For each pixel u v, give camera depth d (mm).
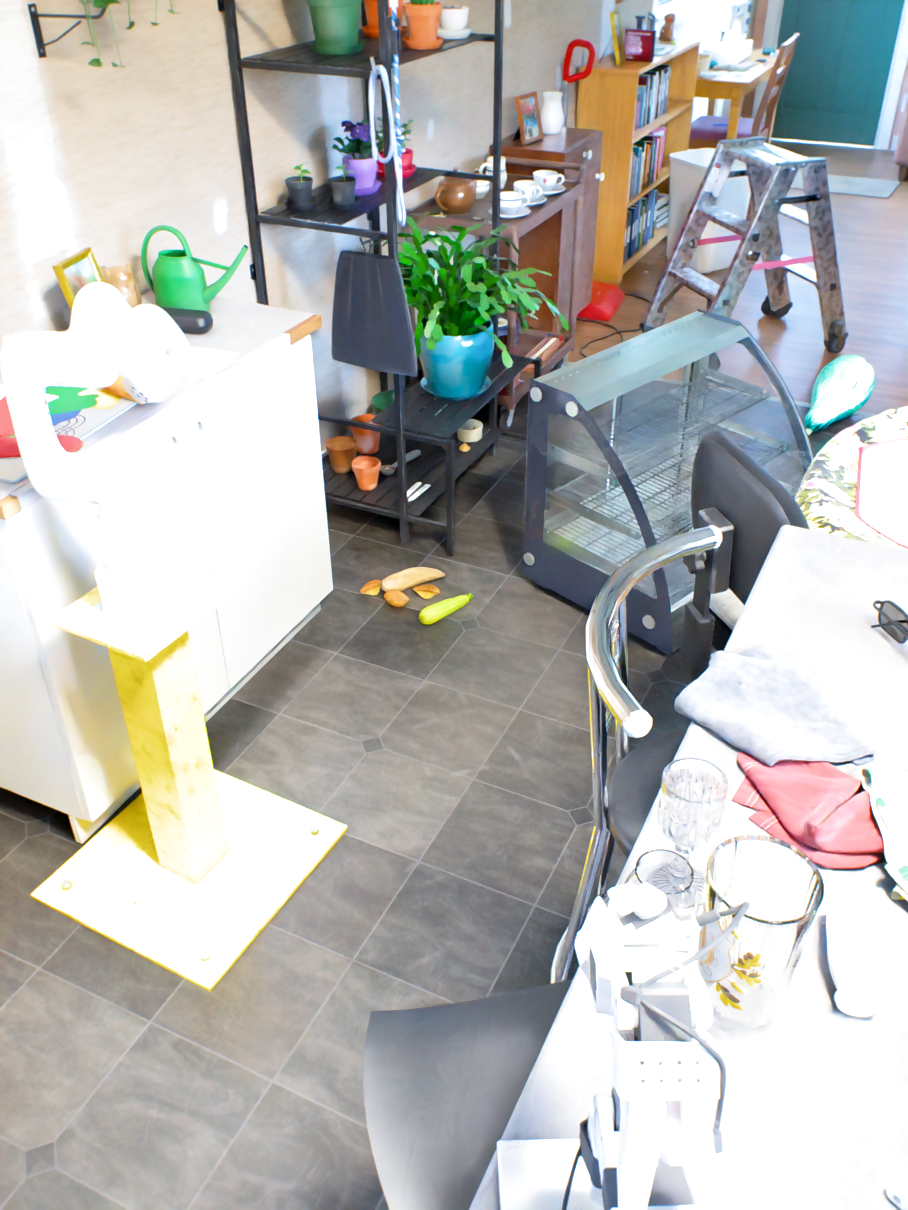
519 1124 832
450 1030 1245
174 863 2172
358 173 2994
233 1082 1833
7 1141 1755
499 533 3307
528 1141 808
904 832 1043
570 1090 854
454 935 2076
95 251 2445
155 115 2512
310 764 2469
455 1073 1200
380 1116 1126
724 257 5324
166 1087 1827
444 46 2818
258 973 2009
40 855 2251
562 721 2586
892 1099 848
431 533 3309
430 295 3089
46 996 1974
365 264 2724
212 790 2123
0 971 2019
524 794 2386
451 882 2183
